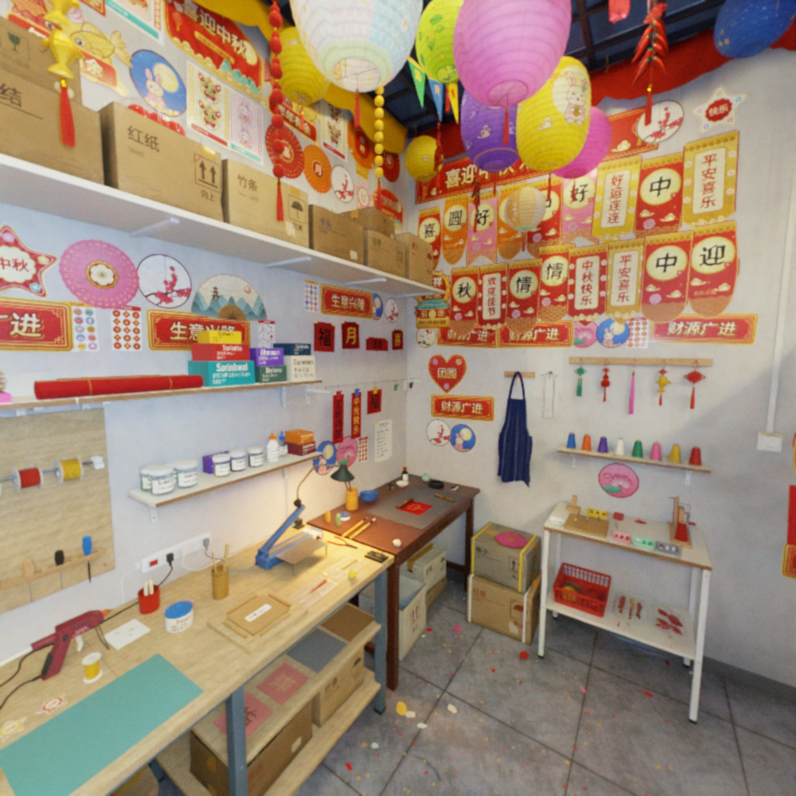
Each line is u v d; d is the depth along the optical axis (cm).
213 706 104.3
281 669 152.2
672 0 195.3
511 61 94.6
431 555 265.4
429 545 279.1
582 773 157.5
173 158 119.1
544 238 237.6
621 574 228.9
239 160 172.1
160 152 115.7
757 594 195.2
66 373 125.7
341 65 111.8
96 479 132.4
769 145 180.1
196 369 151.9
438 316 281.9
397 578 190.8
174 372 154.2
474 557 245.3
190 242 149.3
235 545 182.5
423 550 272.0
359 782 153.6
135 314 141.1
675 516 199.0
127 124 107.9
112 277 134.3
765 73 179.0
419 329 291.7
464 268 267.8
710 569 170.5
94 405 132.6
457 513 250.1
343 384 239.9
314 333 215.8
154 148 114.2
